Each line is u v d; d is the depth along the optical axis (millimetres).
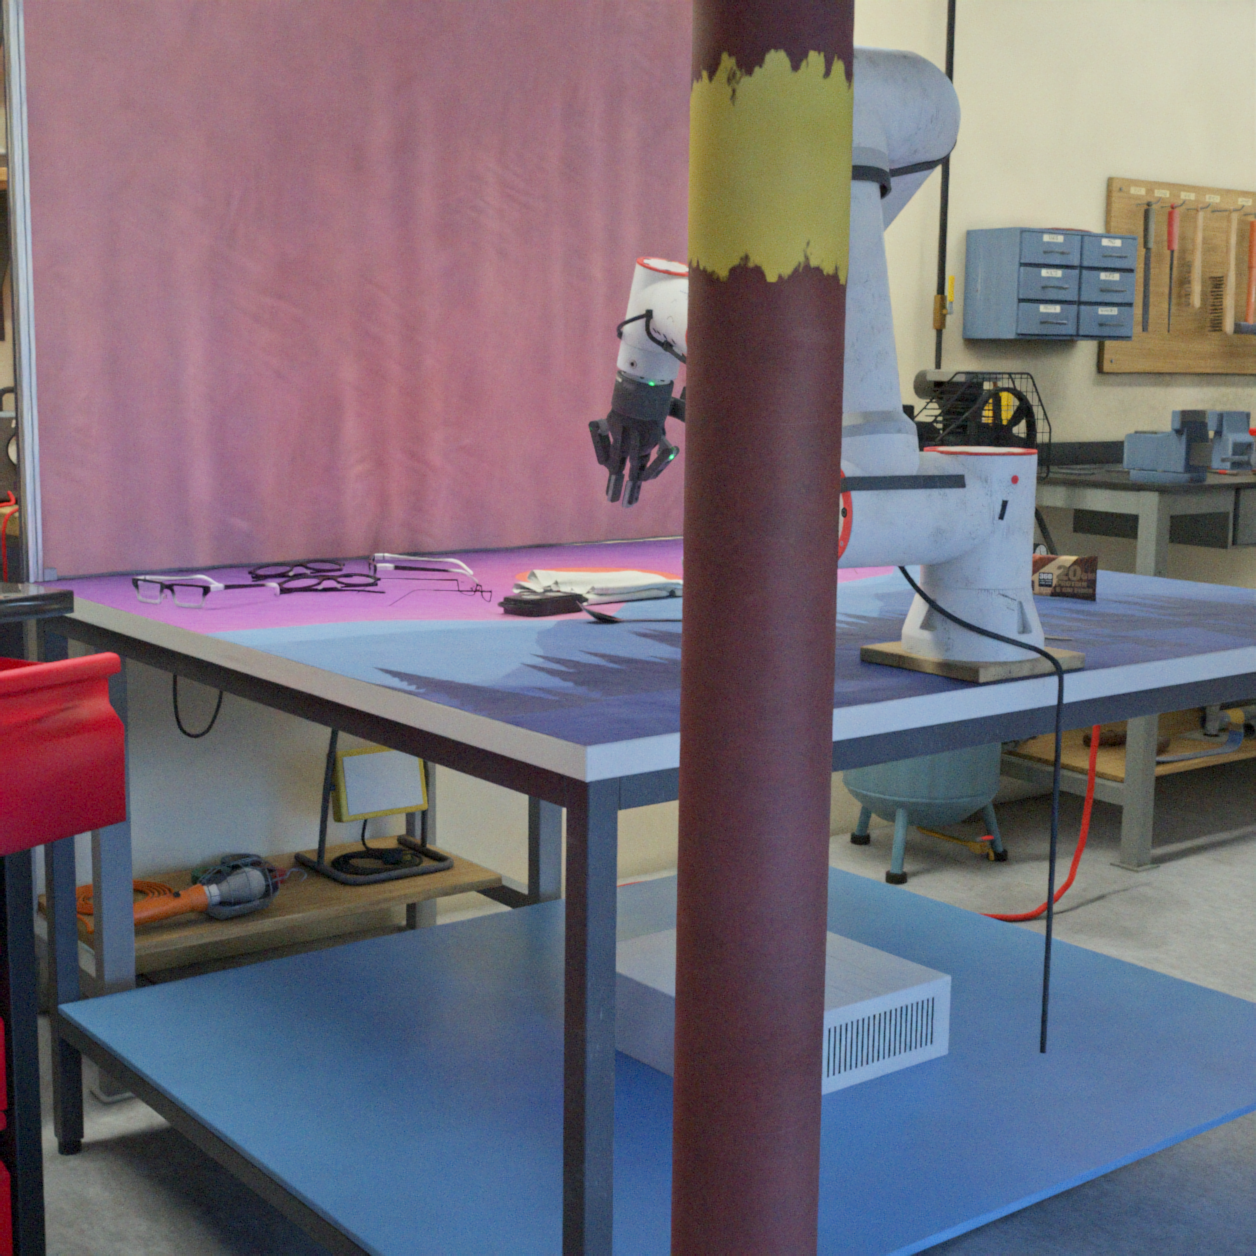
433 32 2818
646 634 2118
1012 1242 2405
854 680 1835
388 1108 2247
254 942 3526
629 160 3076
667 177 3130
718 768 1024
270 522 2747
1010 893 3976
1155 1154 2678
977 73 4391
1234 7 4940
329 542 2817
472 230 2899
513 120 2925
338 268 2763
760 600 1003
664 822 4106
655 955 2496
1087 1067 2407
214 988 2660
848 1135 2187
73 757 1735
